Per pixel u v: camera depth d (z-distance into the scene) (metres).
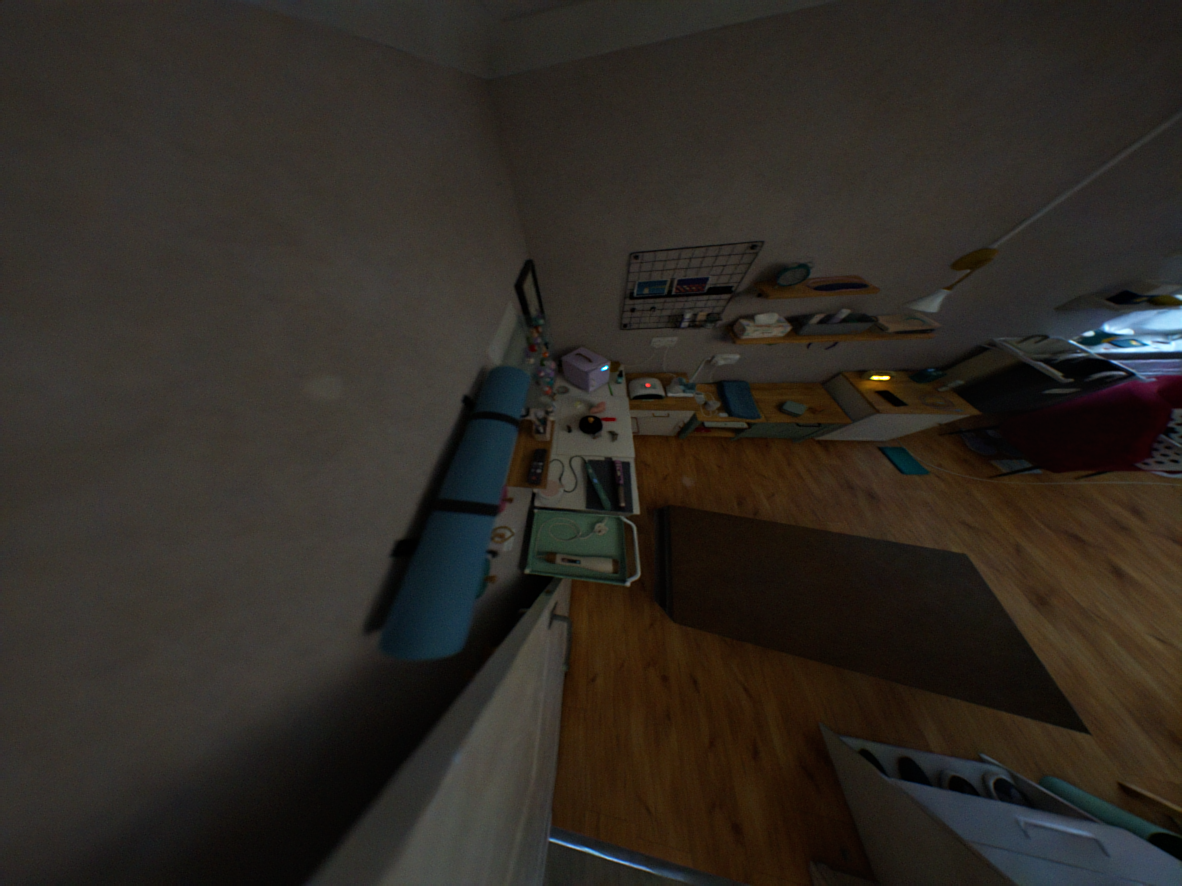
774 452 1.912
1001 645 0.923
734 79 0.655
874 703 1.108
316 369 0.270
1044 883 0.587
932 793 0.789
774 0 0.552
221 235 0.201
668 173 0.836
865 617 1.012
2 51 0.126
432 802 0.190
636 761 1.085
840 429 1.672
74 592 0.145
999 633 0.942
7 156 0.127
